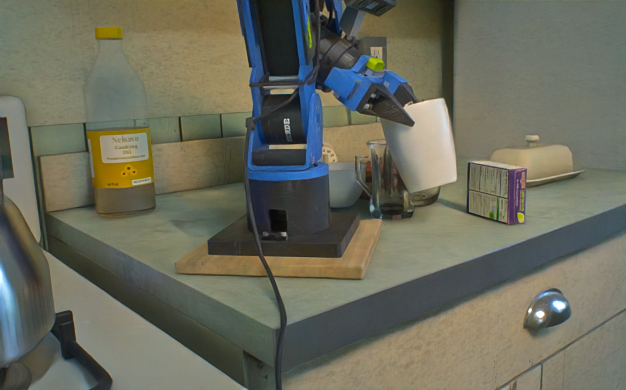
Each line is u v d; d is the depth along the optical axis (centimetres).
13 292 40.1
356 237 64.9
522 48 126.7
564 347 83.6
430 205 86.5
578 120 119.5
